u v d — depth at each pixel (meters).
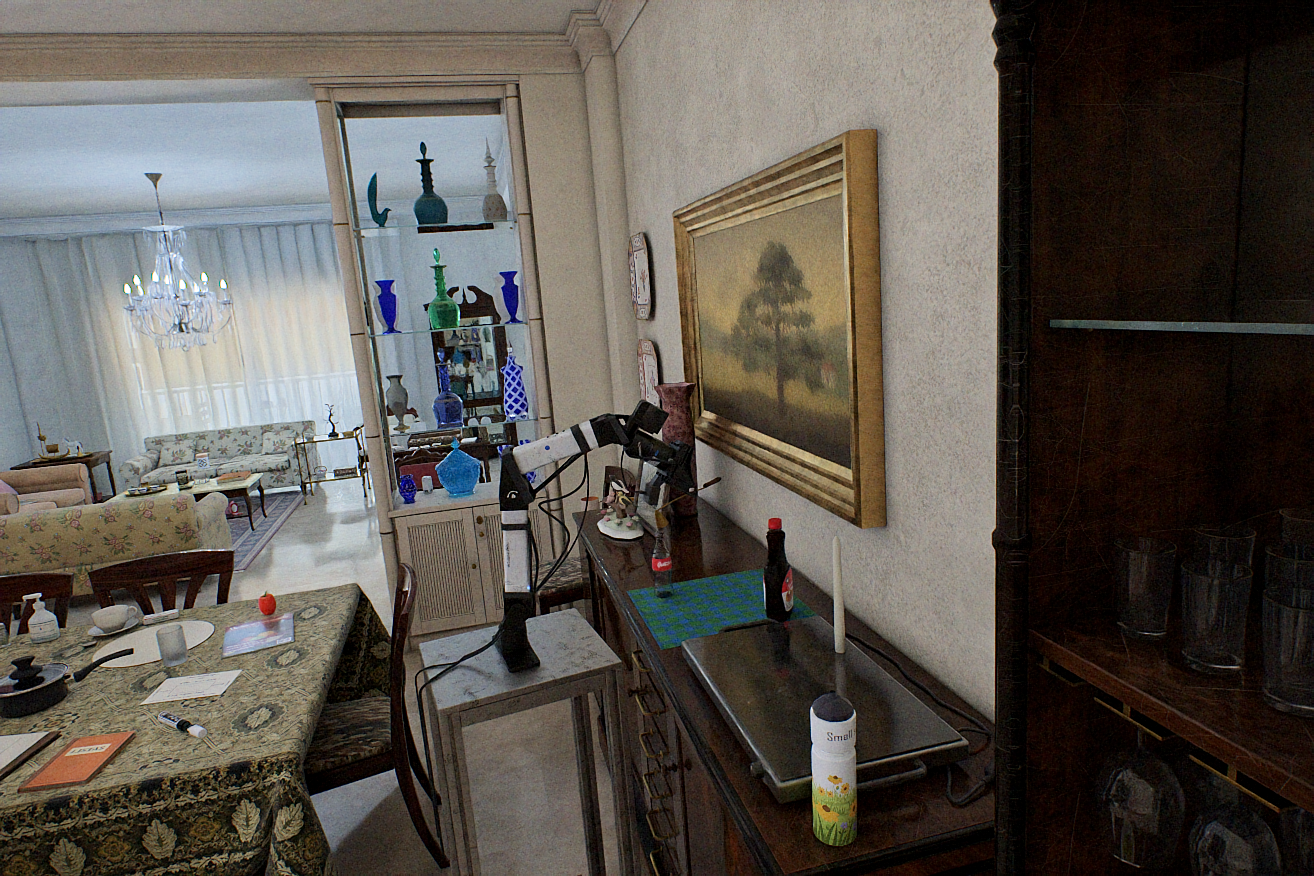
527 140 3.821
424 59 3.634
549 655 1.757
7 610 2.875
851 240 1.552
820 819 1.106
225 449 8.320
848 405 1.732
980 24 1.208
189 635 2.565
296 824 1.765
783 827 1.149
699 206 2.456
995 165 1.214
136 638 2.575
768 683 1.468
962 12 1.245
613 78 3.603
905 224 1.472
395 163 6.557
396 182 7.499
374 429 3.873
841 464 1.800
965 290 1.322
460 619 4.135
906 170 1.447
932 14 1.319
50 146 5.065
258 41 3.418
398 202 8.599
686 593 2.065
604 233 3.812
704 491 3.009
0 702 2.083
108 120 4.569
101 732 1.986
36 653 2.527
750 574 2.167
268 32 3.397
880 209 1.550
